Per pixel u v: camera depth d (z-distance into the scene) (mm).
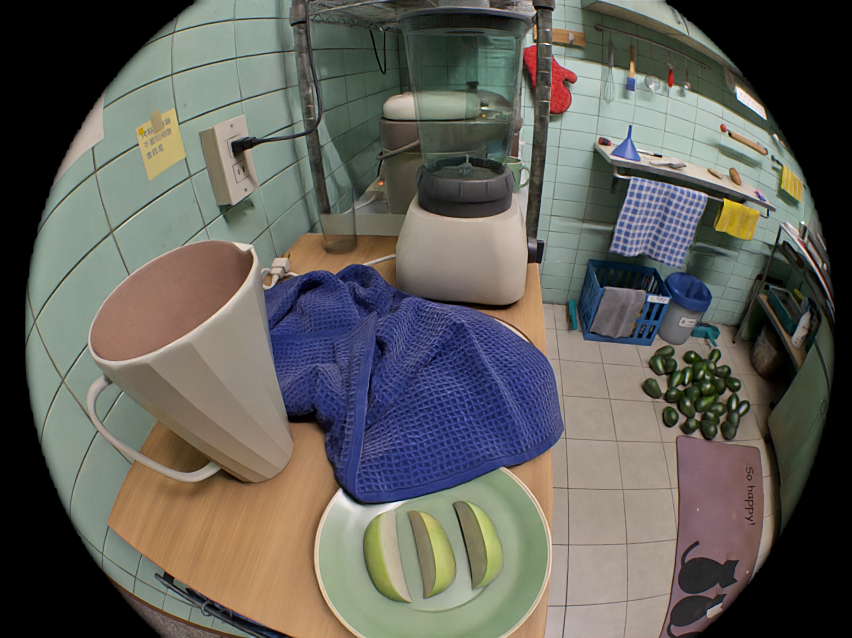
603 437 1259
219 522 269
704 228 1396
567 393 1429
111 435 180
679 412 1303
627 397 1390
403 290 488
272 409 267
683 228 1171
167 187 364
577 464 1186
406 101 585
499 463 292
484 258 433
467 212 421
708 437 1166
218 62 376
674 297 1473
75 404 248
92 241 261
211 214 463
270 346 260
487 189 403
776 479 940
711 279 1556
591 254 1640
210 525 265
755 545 751
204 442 227
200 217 441
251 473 285
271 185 604
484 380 330
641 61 996
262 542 260
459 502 276
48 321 205
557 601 836
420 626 205
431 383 342
